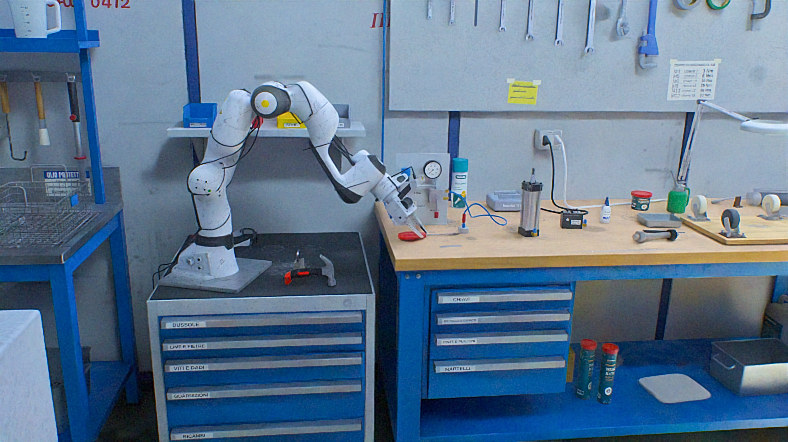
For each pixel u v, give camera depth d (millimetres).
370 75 2612
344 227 2773
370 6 2539
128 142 2574
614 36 2636
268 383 2159
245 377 2144
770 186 2954
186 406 2148
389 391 2584
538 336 2179
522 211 2321
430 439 2296
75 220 2245
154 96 2538
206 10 2474
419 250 2145
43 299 2708
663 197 2908
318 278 2239
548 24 2592
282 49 2545
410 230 2362
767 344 2775
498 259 2100
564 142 2783
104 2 2423
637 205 2689
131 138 2571
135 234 2678
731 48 2706
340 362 2131
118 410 2772
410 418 2248
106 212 2448
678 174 2889
